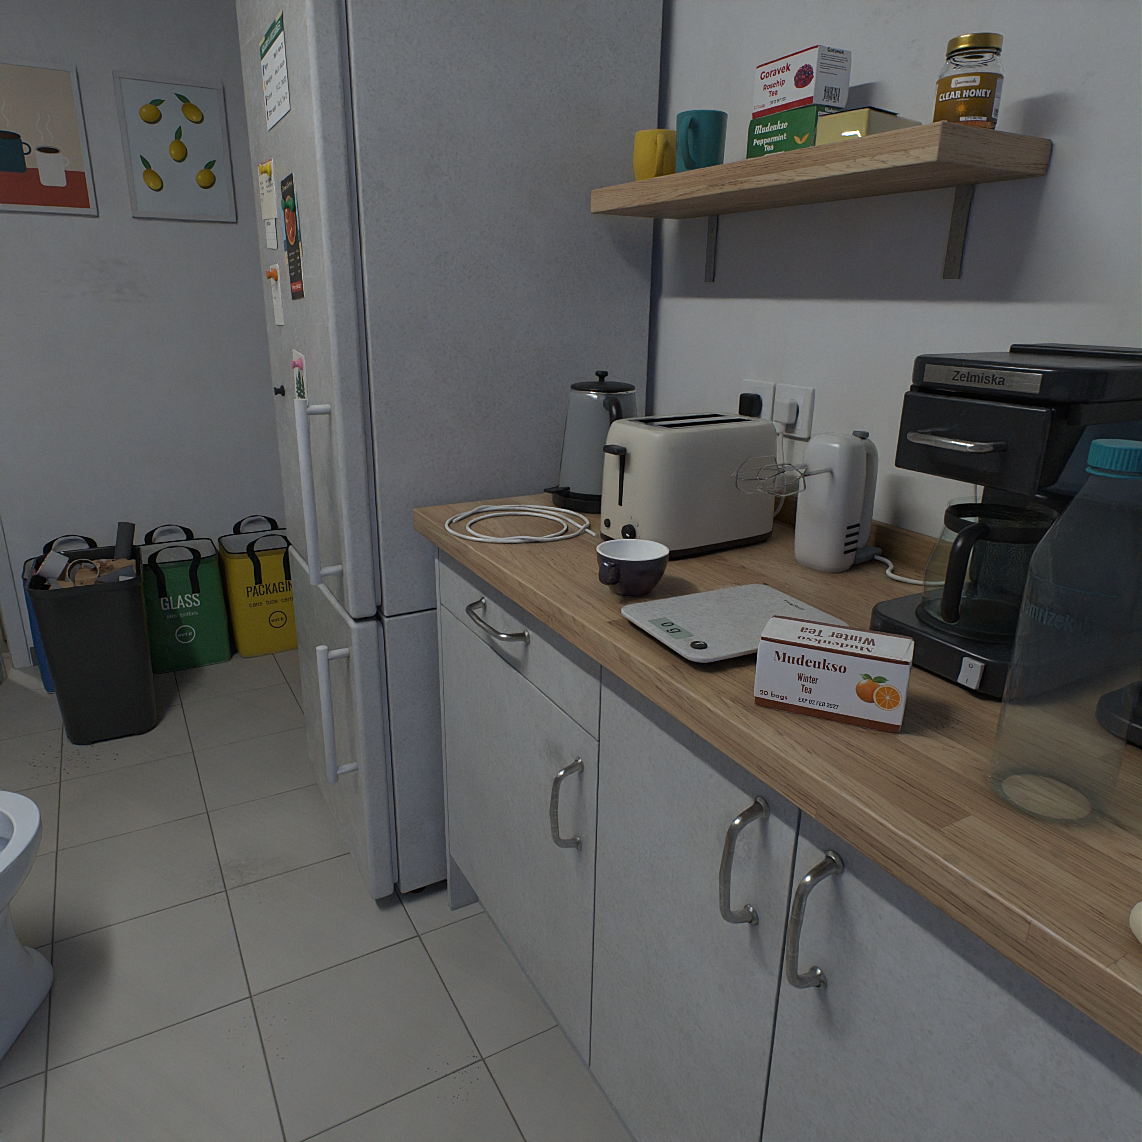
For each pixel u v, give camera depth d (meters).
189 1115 1.336
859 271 1.249
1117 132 0.918
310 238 1.414
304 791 2.207
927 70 1.106
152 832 2.031
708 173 1.216
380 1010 1.536
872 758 0.700
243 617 2.946
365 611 1.556
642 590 1.059
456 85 1.372
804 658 0.753
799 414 1.384
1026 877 0.557
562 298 1.573
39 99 2.492
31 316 2.645
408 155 1.366
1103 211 0.942
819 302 1.325
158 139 2.664
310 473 1.468
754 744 0.736
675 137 1.417
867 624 0.989
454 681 1.551
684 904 0.951
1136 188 0.909
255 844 1.992
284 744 2.435
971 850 0.584
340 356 1.403
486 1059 1.440
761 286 1.433
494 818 1.465
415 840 1.758
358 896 1.825
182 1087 1.382
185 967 1.627
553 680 1.173
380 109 1.326
